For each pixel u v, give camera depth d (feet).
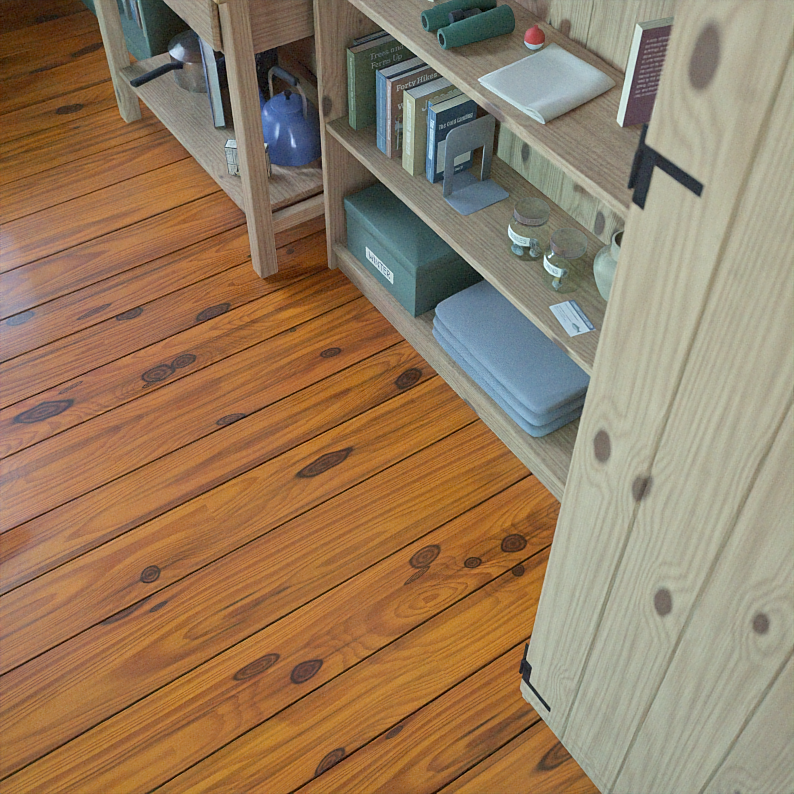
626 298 3.531
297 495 7.201
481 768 5.946
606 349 3.765
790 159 2.689
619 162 5.387
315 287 8.611
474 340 7.325
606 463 4.108
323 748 6.014
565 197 6.920
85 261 8.795
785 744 3.896
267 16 7.095
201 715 6.140
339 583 6.743
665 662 4.403
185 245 8.946
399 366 8.024
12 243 8.937
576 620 4.969
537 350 7.245
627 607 4.478
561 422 7.174
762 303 2.995
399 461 7.417
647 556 4.150
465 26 6.030
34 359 8.036
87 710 6.157
